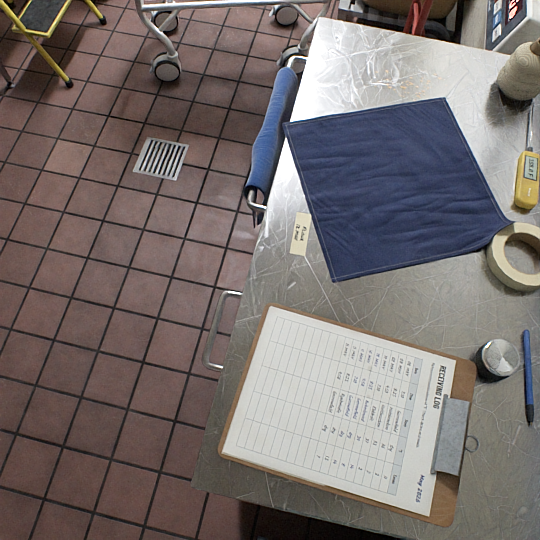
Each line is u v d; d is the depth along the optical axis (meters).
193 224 1.845
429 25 2.028
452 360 0.739
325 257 0.803
